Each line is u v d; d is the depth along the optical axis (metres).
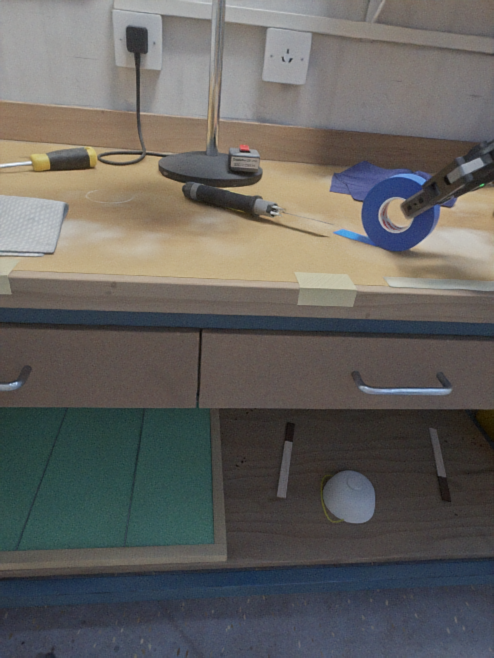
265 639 0.916
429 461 1.114
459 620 0.983
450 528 0.956
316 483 1.024
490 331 0.534
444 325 0.522
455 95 0.919
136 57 0.784
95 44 0.814
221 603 0.967
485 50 0.862
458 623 0.978
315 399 0.565
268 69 0.831
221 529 0.881
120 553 0.821
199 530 0.877
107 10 0.788
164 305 0.432
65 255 0.447
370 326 0.513
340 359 0.531
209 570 1.025
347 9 0.819
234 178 0.716
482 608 1.010
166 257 0.465
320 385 0.552
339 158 0.941
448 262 0.529
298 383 0.546
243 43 0.834
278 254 0.501
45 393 0.519
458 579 0.894
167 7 0.779
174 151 0.903
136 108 0.833
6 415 1.087
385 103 0.916
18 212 0.489
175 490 0.950
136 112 0.837
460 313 0.471
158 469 0.993
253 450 1.090
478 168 0.407
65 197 0.601
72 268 0.424
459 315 0.472
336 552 0.885
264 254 0.497
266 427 1.161
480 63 0.890
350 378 0.550
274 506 0.961
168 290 0.423
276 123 0.919
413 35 0.837
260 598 0.983
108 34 0.808
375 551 0.895
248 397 0.552
